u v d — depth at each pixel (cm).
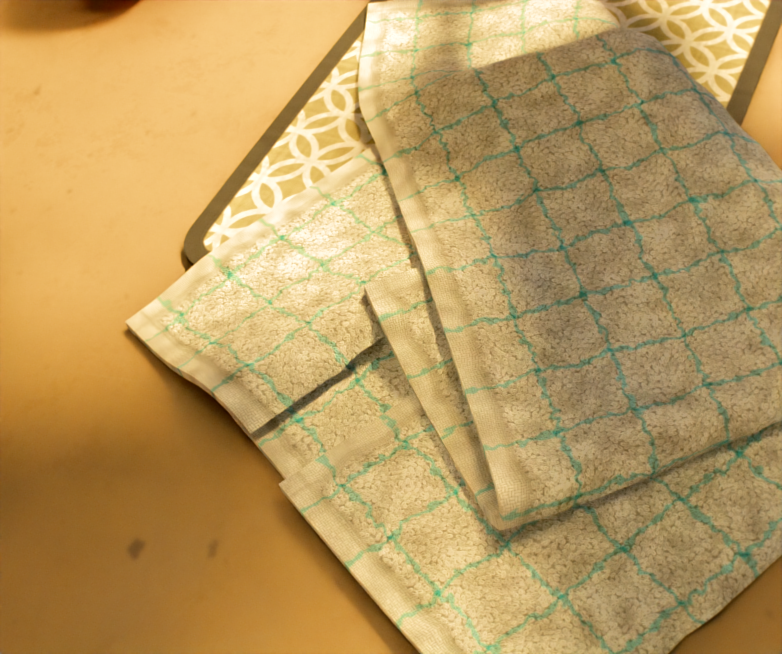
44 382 42.8
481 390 37.5
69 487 39.6
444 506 36.3
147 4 58.0
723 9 51.1
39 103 53.9
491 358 38.2
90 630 35.9
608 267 40.0
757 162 41.9
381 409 39.5
